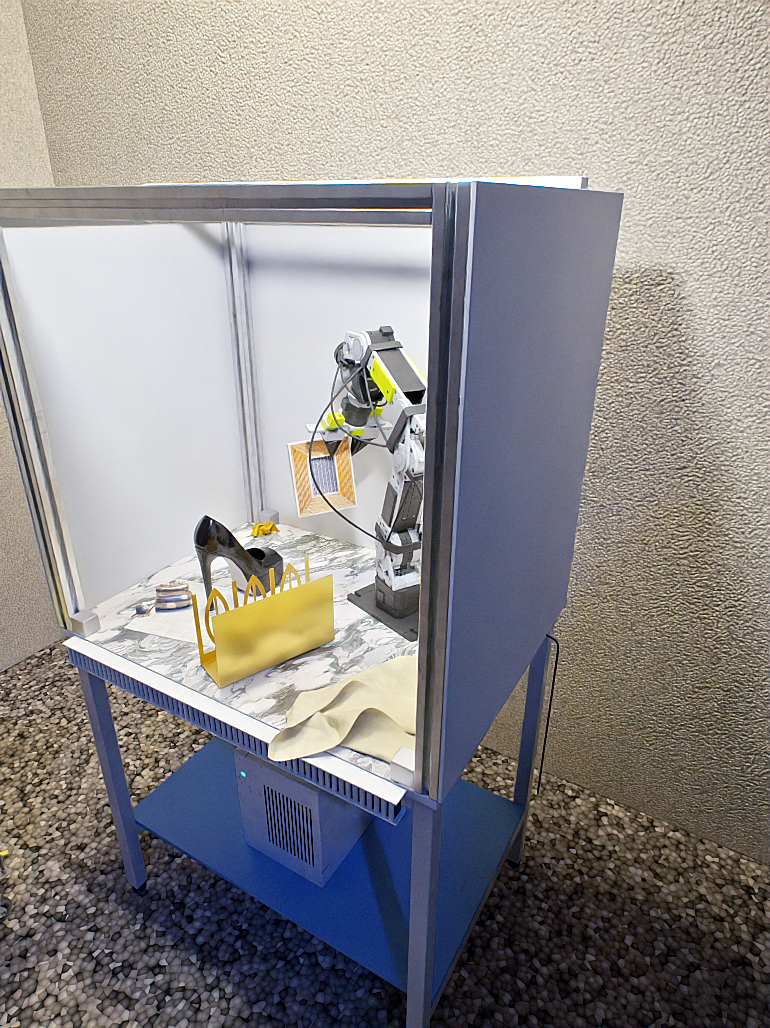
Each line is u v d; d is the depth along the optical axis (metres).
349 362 1.321
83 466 1.301
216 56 1.730
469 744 1.000
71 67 1.997
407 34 1.465
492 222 0.654
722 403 1.403
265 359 1.593
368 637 1.304
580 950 1.542
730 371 1.374
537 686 1.479
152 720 2.227
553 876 1.713
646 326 1.426
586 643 1.789
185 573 1.529
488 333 0.708
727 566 1.520
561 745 1.959
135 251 1.296
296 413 1.605
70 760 2.065
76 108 2.046
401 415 1.133
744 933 1.580
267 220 0.735
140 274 1.318
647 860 1.755
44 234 1.134
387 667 1.188
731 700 1.632
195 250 1.424
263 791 1.412
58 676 2.433
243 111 1.747
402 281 1.338
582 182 0.895
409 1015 1.210
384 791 0.964
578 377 1.084
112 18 1.856
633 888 1.683
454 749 0.938
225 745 1.812
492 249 0.668
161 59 1.821
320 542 1.672
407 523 1.300
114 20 1.855
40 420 1.159
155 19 1.785
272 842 1.469
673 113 1.266
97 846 1.788
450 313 0.675
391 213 0.658
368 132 1.591
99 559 1.384
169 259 1.370
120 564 1.435
